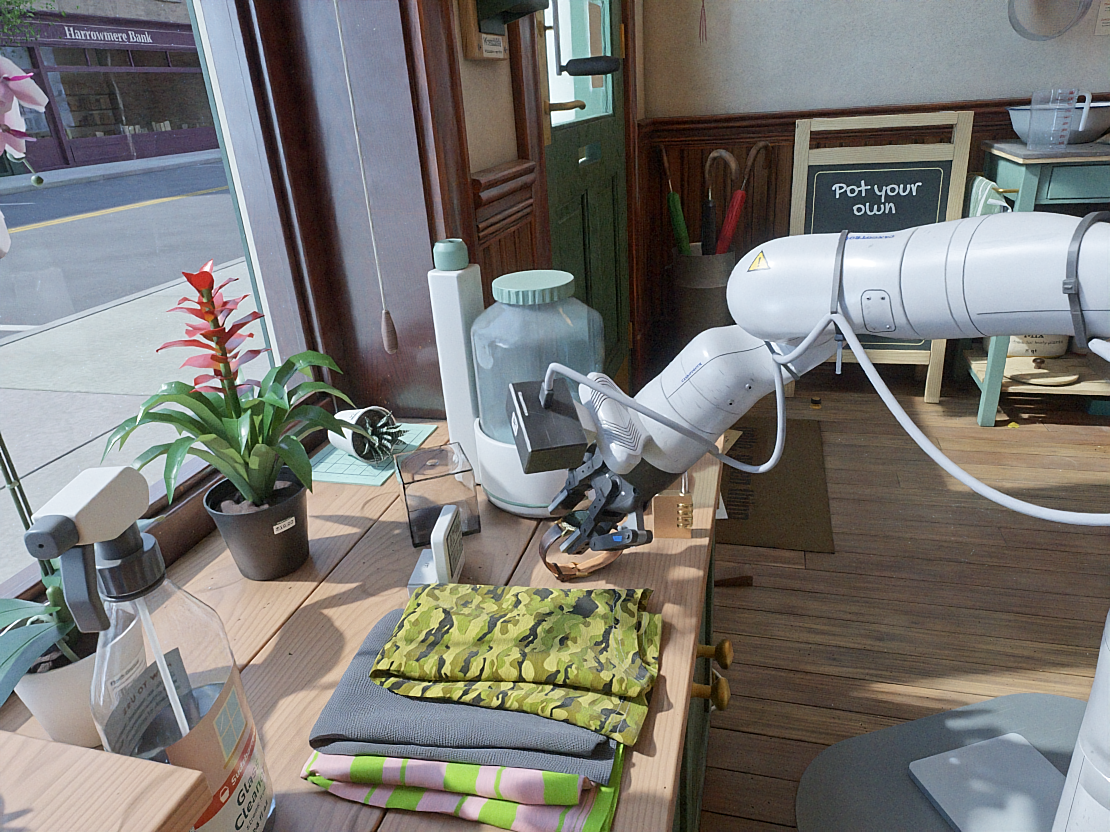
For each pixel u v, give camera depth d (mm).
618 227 2277
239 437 653
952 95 2366
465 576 751
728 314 2570
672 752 538
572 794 488
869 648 1441
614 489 649
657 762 531
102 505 365
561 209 1700
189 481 851
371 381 1129
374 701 566
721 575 1653
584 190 1859
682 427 531
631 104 2262
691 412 570
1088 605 1515
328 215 1038
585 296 1963
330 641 673
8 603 537
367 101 959
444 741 528
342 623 695
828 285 468
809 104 2479
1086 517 363
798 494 1964
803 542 1762
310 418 718
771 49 2444
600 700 563
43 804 340
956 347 2608
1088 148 1977
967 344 2571
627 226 2407
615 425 575
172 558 812
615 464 566
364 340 1103
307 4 930
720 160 2606
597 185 1996
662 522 784
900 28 2331
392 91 946
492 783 498
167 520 802
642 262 2630
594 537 668
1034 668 1367
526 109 1311
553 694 560
